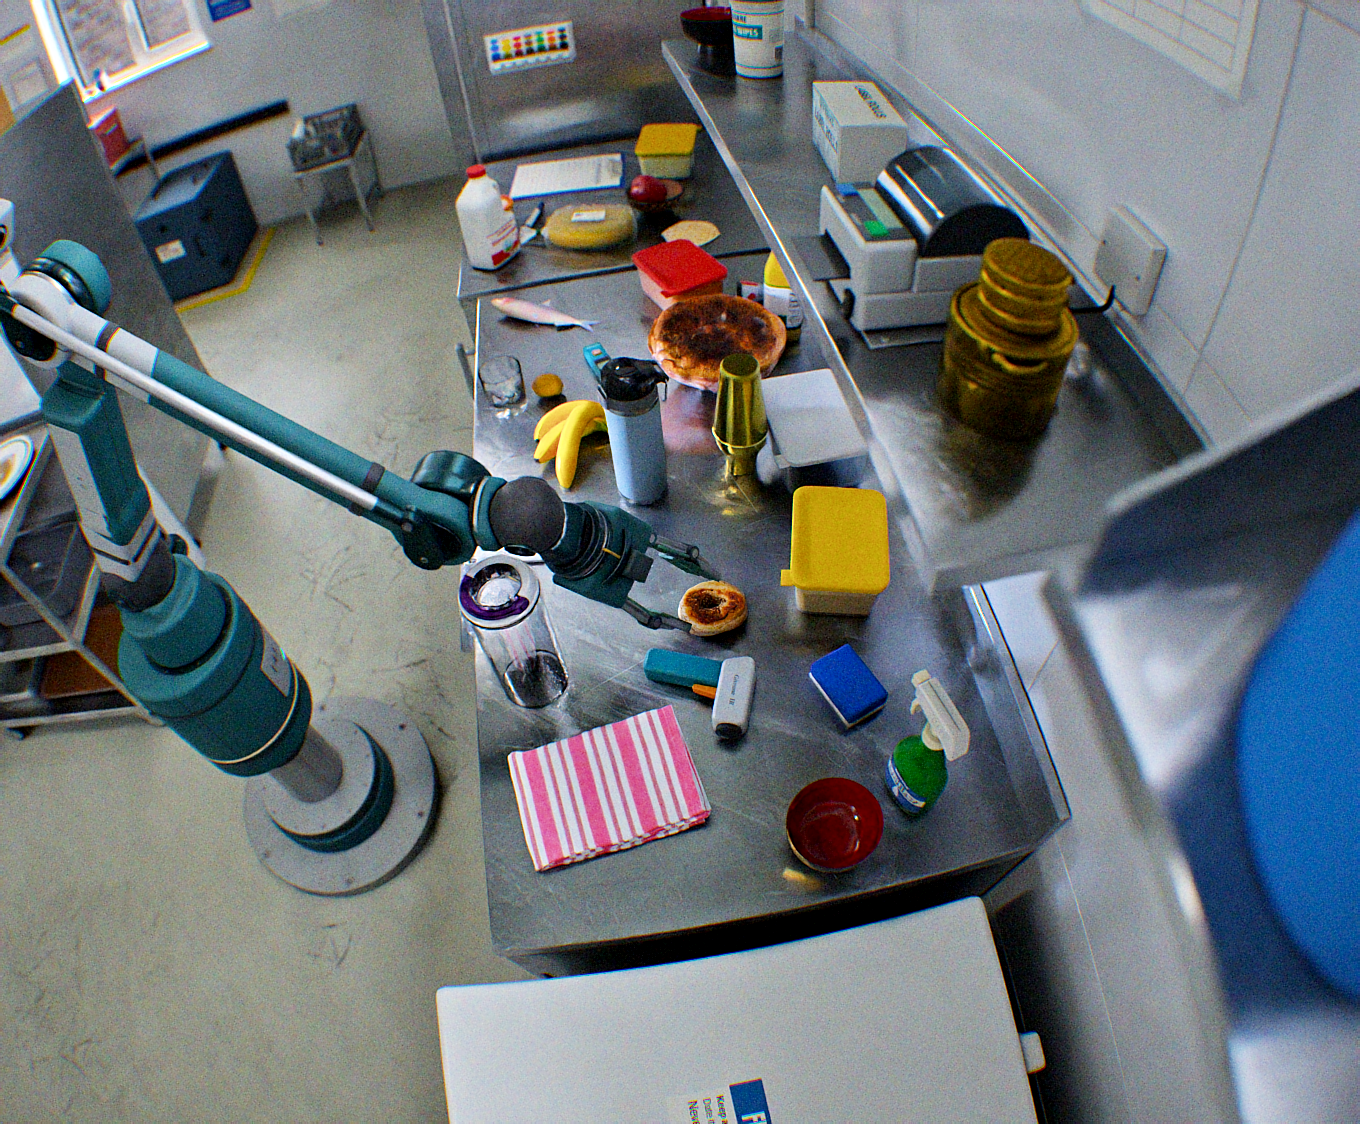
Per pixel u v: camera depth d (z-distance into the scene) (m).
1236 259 0.437
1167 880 0.197
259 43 3.139
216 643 1.271
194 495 2.679
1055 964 0.879
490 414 1.467
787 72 1.086
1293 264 0.378
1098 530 0.251
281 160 3.720
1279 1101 0.138
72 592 1.746
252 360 3.166
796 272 0.721
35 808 1.909
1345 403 0.211
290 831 1.720
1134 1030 0.664
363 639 2.234
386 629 2.250
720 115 0.977
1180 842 0.197
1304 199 0.348
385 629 2.250
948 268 0.605
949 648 1.098
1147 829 0.210
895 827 0.949
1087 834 0.795
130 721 2.100
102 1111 1.340
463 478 0.871
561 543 0.897
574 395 1.478
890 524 1.240
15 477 1.540
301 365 3.088
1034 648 0.903
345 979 1.634
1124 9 0.447
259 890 1.775
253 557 2.463
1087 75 0.536
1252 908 0.178
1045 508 0.530
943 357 0.580
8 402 1.640
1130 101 0.493
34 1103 1.311
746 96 1.021
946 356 0.573
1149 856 0.208
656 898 0.922
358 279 3.464
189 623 1.204
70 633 1.657
